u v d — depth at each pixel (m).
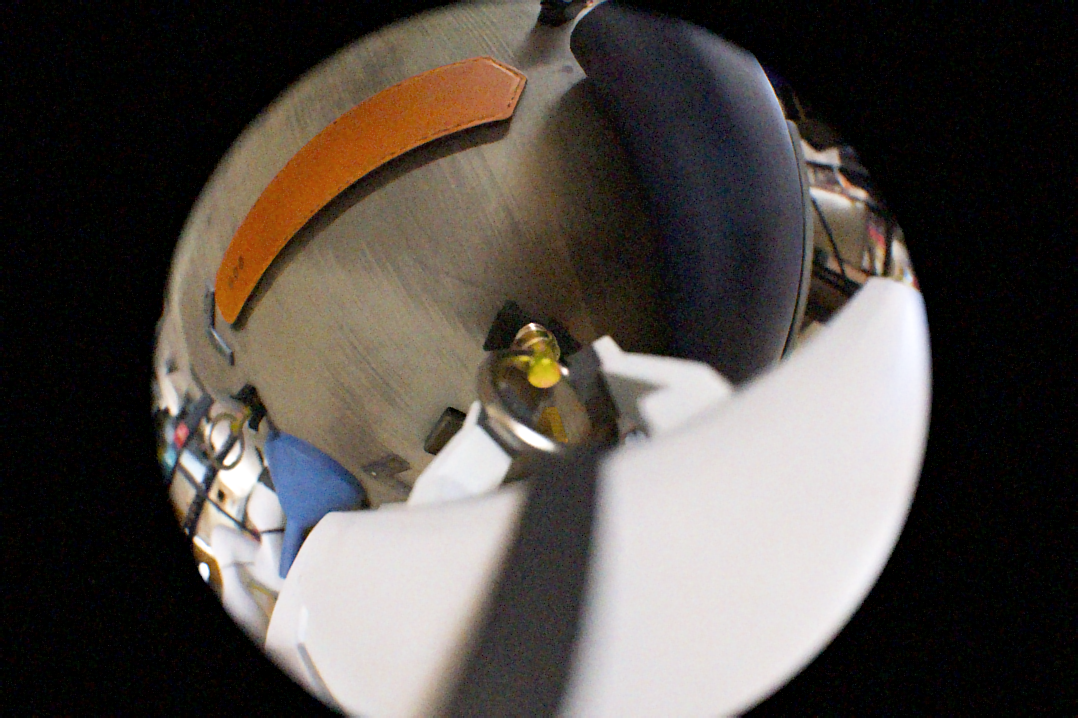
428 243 0.078
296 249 0.052
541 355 0.079
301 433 0.122
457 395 0.134
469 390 0.133
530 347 0.085
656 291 0.115
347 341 0.094
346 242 0.064
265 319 0.062
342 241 0.063
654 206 0.059
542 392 0.146
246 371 0.070
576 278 0.103
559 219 0.084
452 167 0.059
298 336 0.080
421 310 0.097
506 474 0.203
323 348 0.091
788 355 0.314
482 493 0.058
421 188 0.061
